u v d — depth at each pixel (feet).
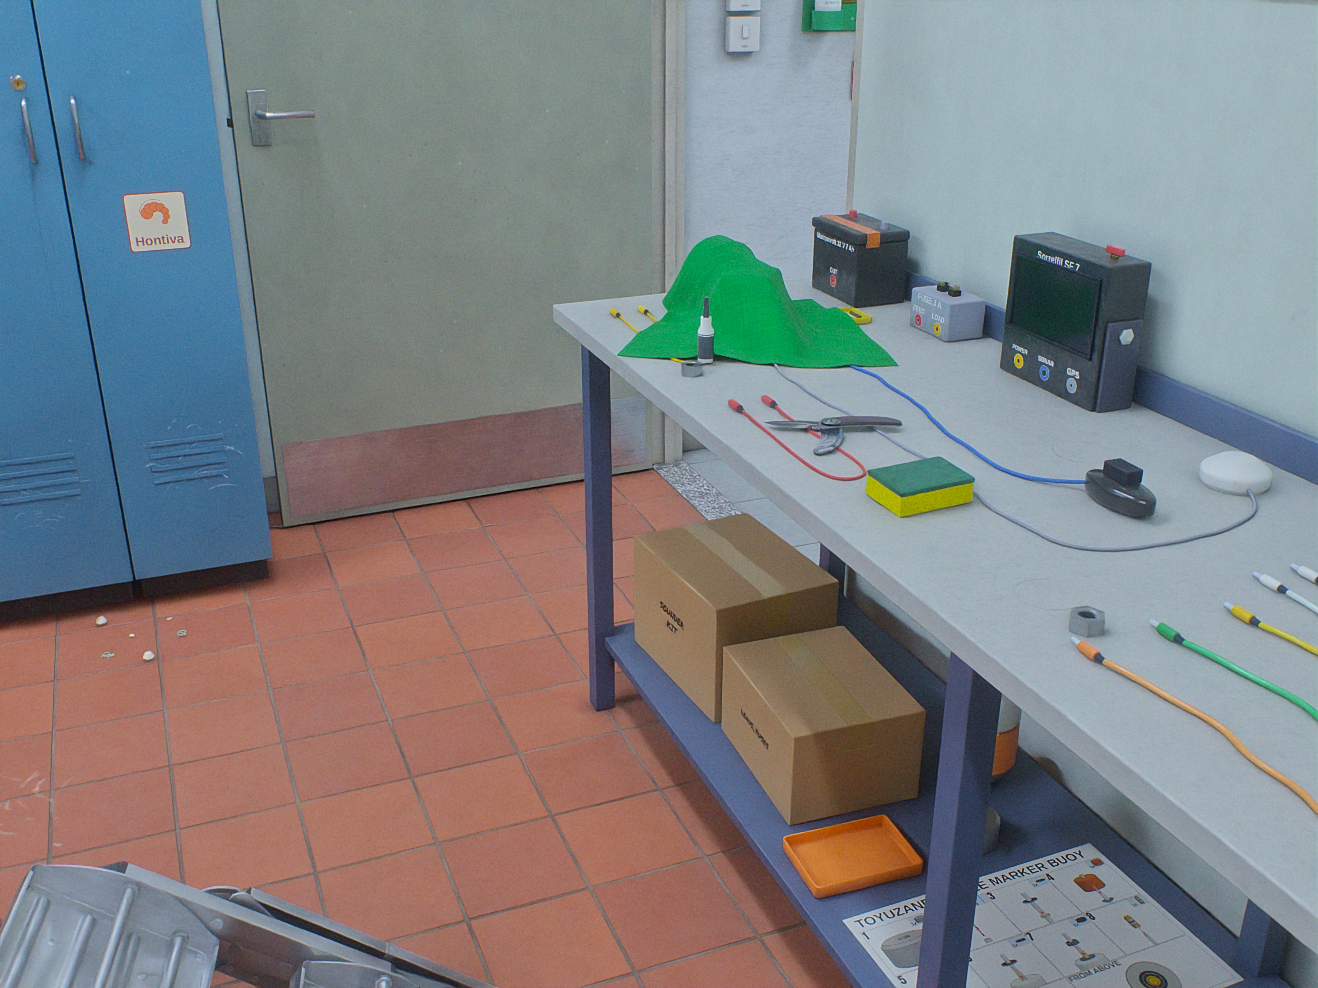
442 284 10.677
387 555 10.473
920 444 5.457
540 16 10.194
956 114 6.963
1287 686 3.714
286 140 9.796
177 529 9.460
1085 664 3.824
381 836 7.230
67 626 9.400
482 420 11.255
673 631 7.591
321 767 7.824
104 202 8.478
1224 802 3.219
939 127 7.125
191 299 8.906
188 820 7.356
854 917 5.878
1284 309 5.151
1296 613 4.111
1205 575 4.352
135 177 8.492
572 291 11.148
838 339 6.836
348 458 10.905
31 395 8.746
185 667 8.881
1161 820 3.279
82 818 7.371
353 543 10.678
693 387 6.132
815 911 5.916
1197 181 5.470
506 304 10.957
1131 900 5.981
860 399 5.979
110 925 4.791
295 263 10.154
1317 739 3.470
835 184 12.118
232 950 4.987
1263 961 5.510
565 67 10.418
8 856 7.066
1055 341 5.966
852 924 5.836
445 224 10.504
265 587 9.962
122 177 8.463
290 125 9.768
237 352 9.154
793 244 12.185
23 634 9.292
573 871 6.964
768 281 6.750
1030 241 6.031
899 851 6.287
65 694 8.565
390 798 7.545
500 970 6.299
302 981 4.913
